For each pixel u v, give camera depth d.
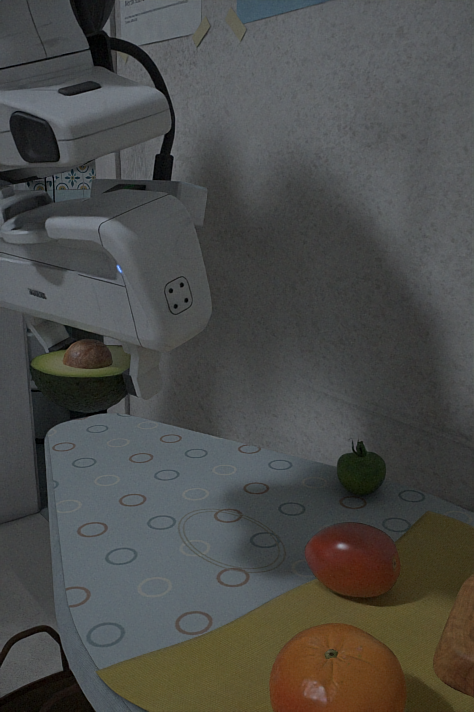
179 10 0.876
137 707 0.374
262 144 0.794
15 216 0.401
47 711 0.985
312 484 0.642
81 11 0.372
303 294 0.781
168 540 0.544
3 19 0.309
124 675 0.397
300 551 0.529
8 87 0.317
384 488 0.635
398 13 0.617
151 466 0.677
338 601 0.467
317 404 0.794
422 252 0.640
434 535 0.552
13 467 2.203
